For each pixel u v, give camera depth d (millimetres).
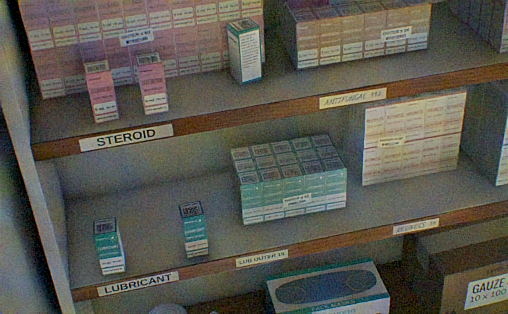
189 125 904
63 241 1038
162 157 1164
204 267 1041
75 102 941
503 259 1230
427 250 1256
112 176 1162
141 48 943
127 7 908
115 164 1151
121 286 1024
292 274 1296
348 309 1239
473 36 1029
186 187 1178
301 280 1296
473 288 1243
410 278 1355
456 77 959
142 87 885
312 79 957
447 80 958
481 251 1248
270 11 1067
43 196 912
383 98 950
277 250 1056
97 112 889
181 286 1329
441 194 1132
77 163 1134
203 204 1141
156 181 1187
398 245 1402
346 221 1093
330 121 1202
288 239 1068
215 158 1190
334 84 944
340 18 949
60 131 888
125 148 1139
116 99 941
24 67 958
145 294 1319
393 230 1088
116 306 1319
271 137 1192
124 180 1172
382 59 990
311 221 1097
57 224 1003
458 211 1099
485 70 964
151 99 897
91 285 1013
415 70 962
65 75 938
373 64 980
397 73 958
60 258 972
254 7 949
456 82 963
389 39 982
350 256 1388
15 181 1023
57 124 901
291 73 972
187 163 1182
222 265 1047
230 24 930
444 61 977
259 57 945
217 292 1359
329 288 1273
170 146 1156
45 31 899
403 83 944
